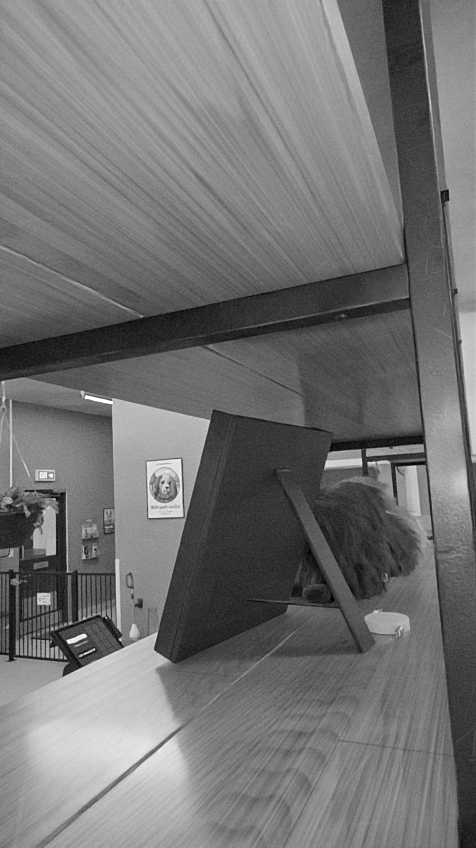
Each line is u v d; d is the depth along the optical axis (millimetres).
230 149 230
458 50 1901
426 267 348
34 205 265
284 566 851
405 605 913
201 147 228
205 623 692
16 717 519
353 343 550
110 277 355
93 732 476
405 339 545
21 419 7876
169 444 5630
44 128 211
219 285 379
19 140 217
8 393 7291
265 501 745
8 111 201
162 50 177
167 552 5521
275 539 800
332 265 355
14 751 448
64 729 486
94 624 2718
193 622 668
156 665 658
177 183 253
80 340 460
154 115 207
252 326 396
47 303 396
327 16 171
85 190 255
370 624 756
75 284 365
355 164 245
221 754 424
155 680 604
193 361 589
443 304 342
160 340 427
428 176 353
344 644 704
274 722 477
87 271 344
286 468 772
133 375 640
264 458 713
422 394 342
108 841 323
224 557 691
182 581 659
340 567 955
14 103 197
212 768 403
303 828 325
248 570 754
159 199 266
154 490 5643
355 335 521
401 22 370
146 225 290
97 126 212
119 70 185
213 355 568
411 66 365
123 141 221
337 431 1388
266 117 212
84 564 8818
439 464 334
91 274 349
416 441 1641
